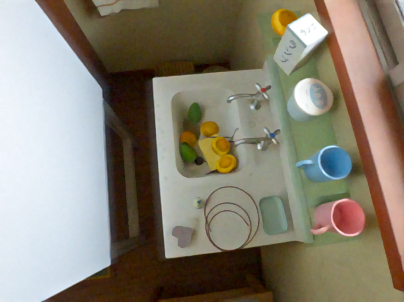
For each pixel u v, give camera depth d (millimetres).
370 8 519
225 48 1640
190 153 923
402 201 413
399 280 392
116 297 1430
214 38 1531
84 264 652
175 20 1348
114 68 1697
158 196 1593
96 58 1494
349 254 562
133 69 1738
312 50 544
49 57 615
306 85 530
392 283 432
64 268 555
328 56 563
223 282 1476
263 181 862
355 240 534
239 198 843
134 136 1691
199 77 957
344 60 483
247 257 1519
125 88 1782
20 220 437
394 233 399
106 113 1095
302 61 570
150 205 1576
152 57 1636
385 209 413
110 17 1267
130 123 1714
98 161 863
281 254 1071
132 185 1385
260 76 969
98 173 848
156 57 1642
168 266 1487
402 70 437
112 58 1591
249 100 940
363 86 469
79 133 740
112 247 919
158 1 1211
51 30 639
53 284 504
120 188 1596
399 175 425
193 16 1336
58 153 604
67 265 569
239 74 967
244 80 961
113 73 1734
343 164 492
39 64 566
